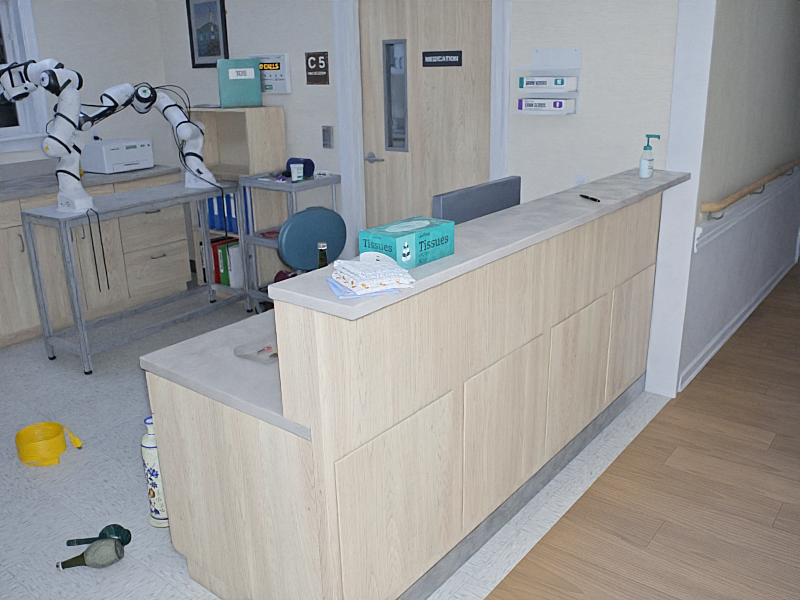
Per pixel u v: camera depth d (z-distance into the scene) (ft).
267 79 14.714
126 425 10.534
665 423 10.247
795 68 14.179
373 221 14.412
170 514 7.207
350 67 13.417
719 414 10.458
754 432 9.917
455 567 7.315
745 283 13.799
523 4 10.933
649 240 10.226
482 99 12.114
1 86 12.498
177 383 6.420
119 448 9.888
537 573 7.288
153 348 13.450
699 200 10.288
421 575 6.819
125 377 12.195
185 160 14.123
